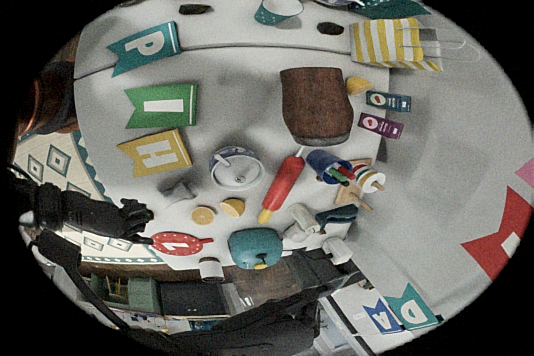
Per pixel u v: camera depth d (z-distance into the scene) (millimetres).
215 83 343
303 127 337
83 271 1589
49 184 106
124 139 349
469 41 133
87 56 195
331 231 762
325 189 596
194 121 363
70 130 448
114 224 154
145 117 334
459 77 237
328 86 286
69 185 968
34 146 668
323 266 1040
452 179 348
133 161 384
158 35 229
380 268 620
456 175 335
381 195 619
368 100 442
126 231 172
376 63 364
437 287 320
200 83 334
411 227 489
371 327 1369
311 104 304
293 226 621
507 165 186
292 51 336
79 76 221
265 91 380
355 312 1749
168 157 394
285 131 448
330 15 283
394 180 552
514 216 71
